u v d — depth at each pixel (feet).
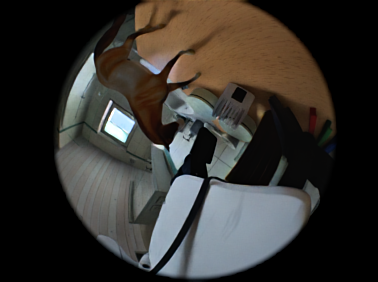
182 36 0.197
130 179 3.657
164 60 0.440
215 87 0.481
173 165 1.974
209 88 0.531
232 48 0.173
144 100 0.260
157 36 0.210
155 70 0.654
